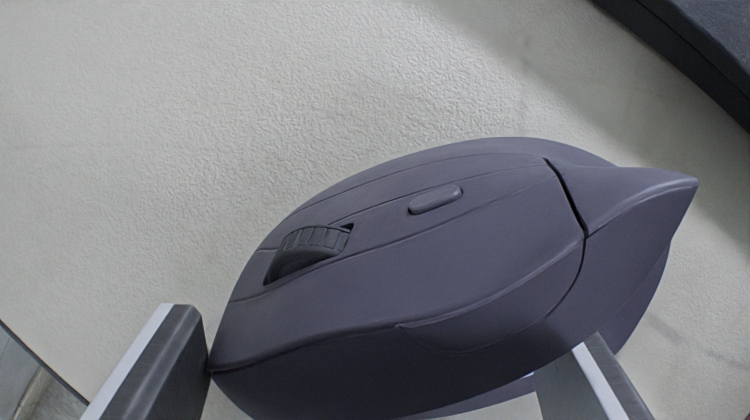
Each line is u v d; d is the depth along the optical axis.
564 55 0.165
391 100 0.158
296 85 0.156
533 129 0.160
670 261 0.159
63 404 0.815
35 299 0.142
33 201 0.145
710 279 0.159
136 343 0.105
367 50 0.159
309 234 0.107
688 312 0.157
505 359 0.090
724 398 0.154
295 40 0.158
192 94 0.154
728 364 0.156
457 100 0.160
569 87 0.163
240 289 0.122
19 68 0.150
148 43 0.155
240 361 0.104
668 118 0.165
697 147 0.165
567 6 0.167
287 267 0.109
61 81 0.151
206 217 0.149
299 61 0.157
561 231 0.082
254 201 0.151
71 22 0.154
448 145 0.136
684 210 0.083
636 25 0.161
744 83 0.146
